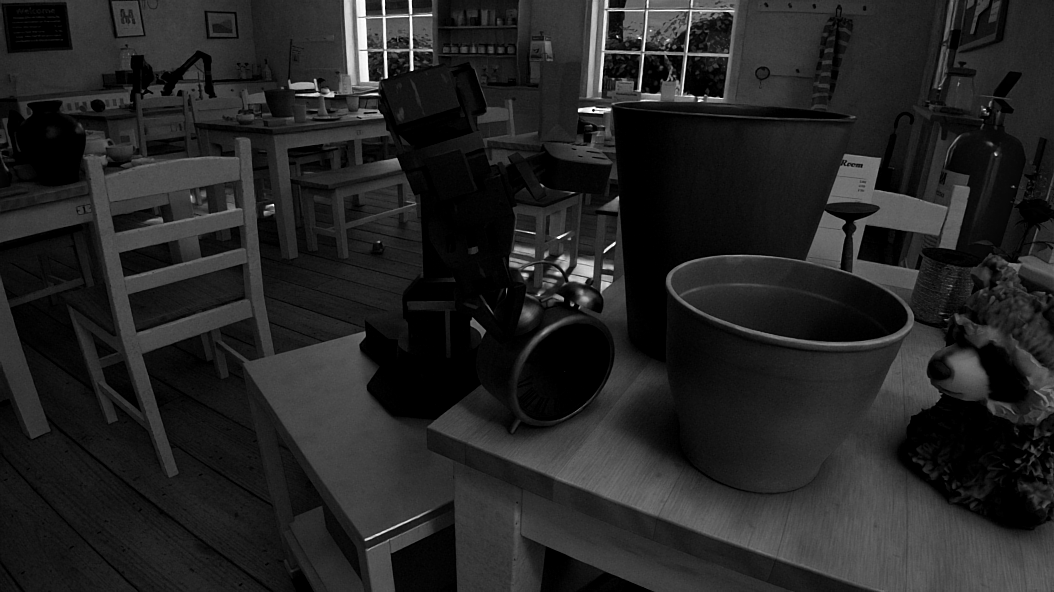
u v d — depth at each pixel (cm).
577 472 47.4
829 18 396.8
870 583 36.1
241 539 126.2
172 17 608.4
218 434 163.1
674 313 43.6
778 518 42.4
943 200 109.3
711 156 52.5
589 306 50.5
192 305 144.8
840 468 47.8
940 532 40.2
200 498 137.8
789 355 36.9
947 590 34.9
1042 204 61.0
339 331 228.8
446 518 65.4
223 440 160.6
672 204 56.1
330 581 93.2
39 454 148.1
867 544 39.5
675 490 45.5
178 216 180.5
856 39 393.8
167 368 197.0
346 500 64.1
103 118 363.3
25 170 155.7
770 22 419.1
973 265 71.5
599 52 504.5
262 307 156.2
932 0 360.6
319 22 640.3
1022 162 99.7
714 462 45.6
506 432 52.4
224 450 156.4
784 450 41.1
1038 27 111.0
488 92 520.6
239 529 129.0
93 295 148.8
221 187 326.5
